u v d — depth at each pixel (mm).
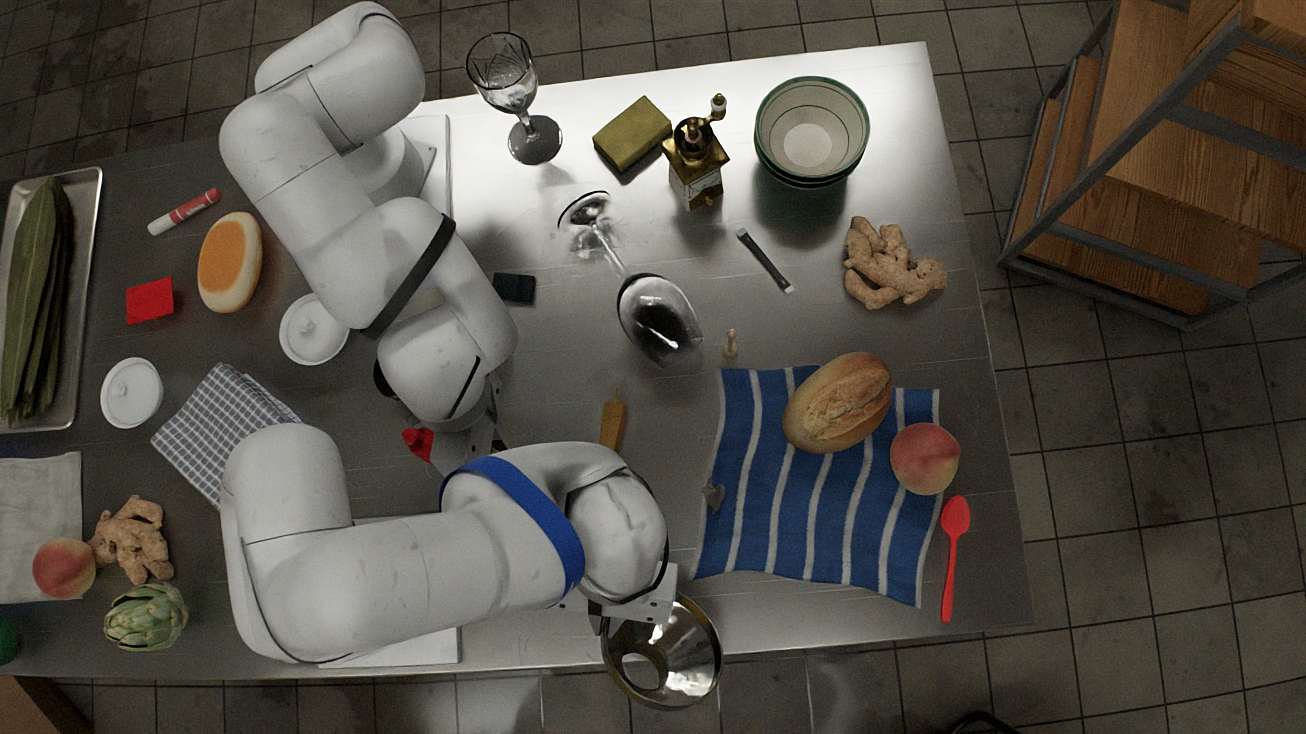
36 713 1642
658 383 960
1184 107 1067
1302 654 1521
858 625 875
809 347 953
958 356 933
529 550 515
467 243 1027
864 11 1969
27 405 1009
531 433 960
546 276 1006
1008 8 1936
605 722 1638
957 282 954
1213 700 1523
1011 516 886
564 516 549
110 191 1105
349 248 585
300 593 437
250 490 506
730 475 925
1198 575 1586
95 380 1035
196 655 935
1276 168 1296
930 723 1577
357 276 592
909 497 900
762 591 893
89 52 2197
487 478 548
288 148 552
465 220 1035
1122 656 1566
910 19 1953
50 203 1066
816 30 1969
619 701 1646
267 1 2162
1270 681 1517
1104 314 1736
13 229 1100
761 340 960
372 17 685
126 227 1087
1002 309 1761
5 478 1010
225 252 996
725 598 895
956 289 952
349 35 772
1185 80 997
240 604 649
